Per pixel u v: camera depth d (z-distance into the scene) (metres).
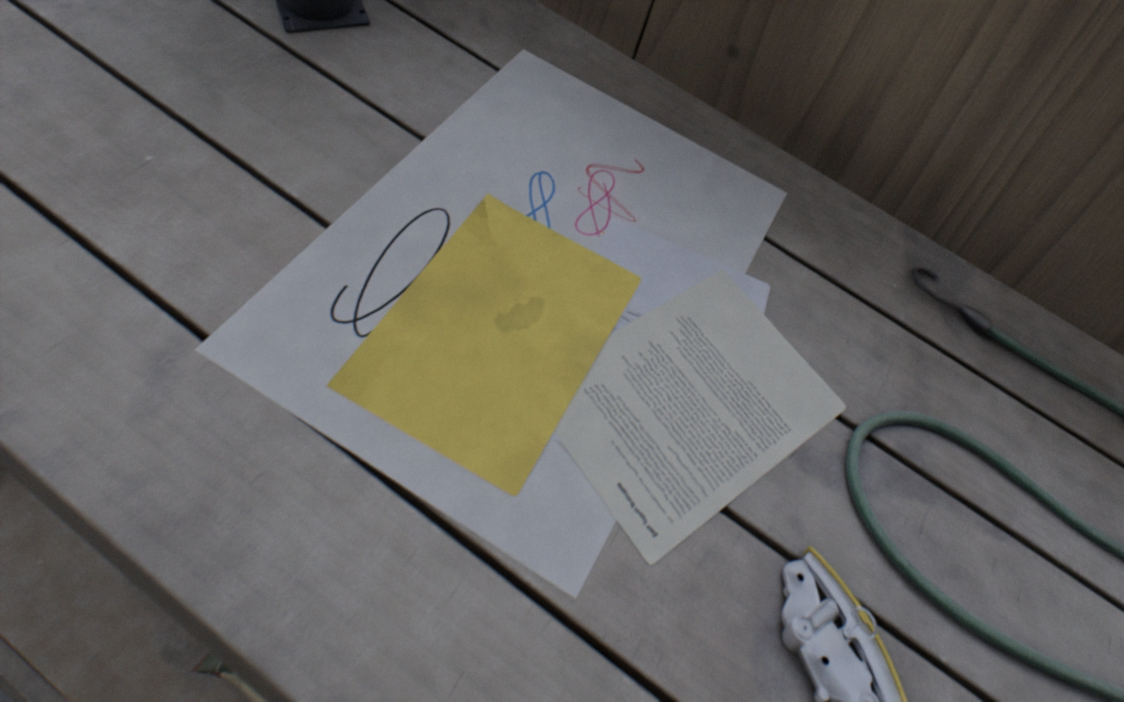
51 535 1.096
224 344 0.646
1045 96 0.834
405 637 0.547
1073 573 0.698
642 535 0.627
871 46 0.895
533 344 0.710
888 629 0.633
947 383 0.792
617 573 0.605
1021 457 0.757
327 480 0.599
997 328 0.854
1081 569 0.698
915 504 0.700
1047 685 0.628
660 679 0.567
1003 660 0.632
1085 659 0.649
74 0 0.842
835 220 0.900
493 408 0.664
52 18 0.819
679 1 0.980
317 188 0.763
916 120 0.908
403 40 0.920
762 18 0.940
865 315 0.822
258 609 0.537
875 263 0.872
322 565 0.563
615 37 1.043
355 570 0.565
